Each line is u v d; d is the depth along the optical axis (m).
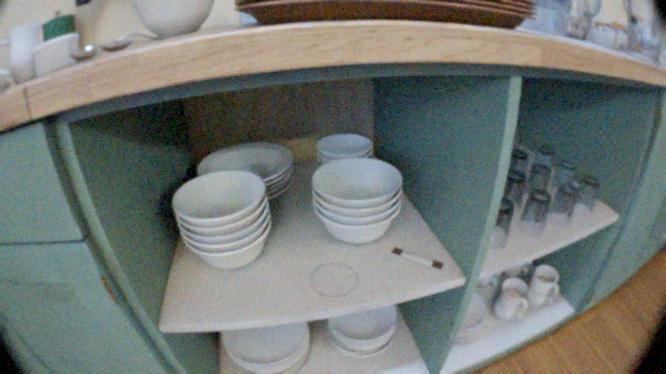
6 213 0.268
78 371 0.436
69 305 0.357
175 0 0.425
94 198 0.324
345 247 0.613
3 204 0.262
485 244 0.470
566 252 0.811
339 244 0.622
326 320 0.869
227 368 0.714
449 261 0.556
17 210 0.271
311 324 0.857
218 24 0.752
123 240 0.387
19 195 0.265
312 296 0.505
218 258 0.495
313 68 0.308
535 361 0.752
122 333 0.387
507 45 0.288
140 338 0.397
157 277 0.486
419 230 0.645
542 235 0.584
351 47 0.265
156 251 0.507
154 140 0.572
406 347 0.764
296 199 0.774
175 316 0.457
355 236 0.563
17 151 0.245
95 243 0.339
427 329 0.690
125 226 0.402
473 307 0.774
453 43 0.278
